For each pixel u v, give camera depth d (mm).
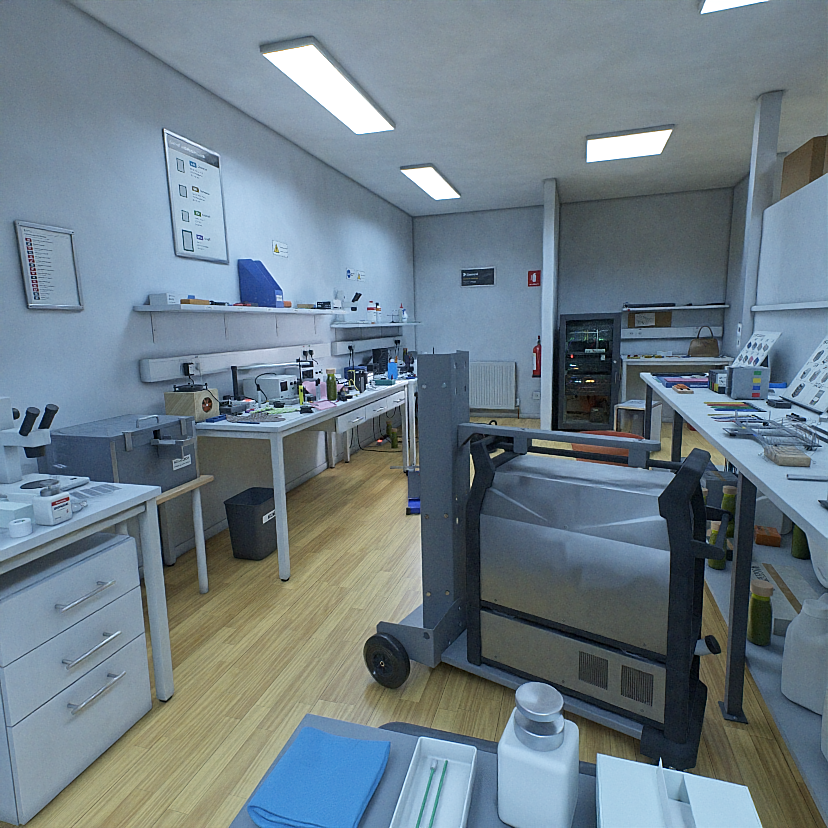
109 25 2454
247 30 2501
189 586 2603
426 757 553
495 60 2832
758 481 1308
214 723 1707
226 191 3277
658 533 1376
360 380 3577
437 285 6894
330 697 1806
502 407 6794
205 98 3087
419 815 484
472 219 6634
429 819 486
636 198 6069
